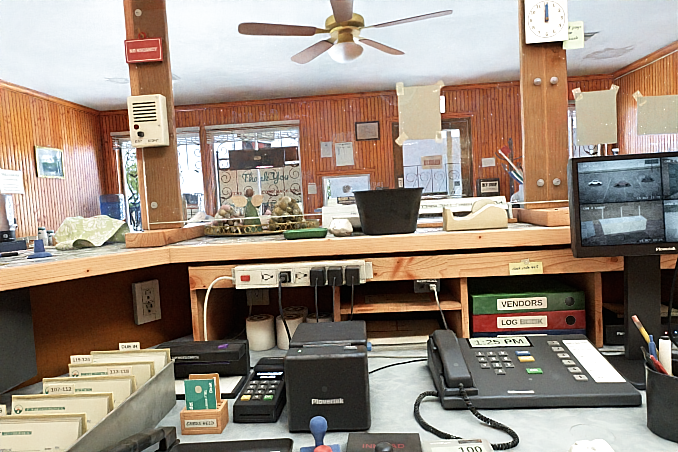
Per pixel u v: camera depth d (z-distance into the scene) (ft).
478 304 3.639
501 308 3.635
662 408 2.283
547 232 3.466
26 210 14.935
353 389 2.487
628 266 3.153
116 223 4.324
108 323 4.024
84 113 18.282
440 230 3.776
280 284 3.297
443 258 3.570
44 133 15.966
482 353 3.102
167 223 4.102
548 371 2.875
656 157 2.913
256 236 4.283
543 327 3.629
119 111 19.079
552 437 2.355
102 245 4.261
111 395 2.313
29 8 9.323
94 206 18.602
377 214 3.619
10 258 3.475
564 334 3.613
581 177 2.944
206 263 4.053
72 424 2.077
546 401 2.647
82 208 17.822
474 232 3.505
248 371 3.350
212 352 3.158
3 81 14.104
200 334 3.830
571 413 2.590
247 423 2.684
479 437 2.391
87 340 3.884
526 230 3.475
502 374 2.871
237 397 3.051
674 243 2.905
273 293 4.916
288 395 2.511
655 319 3.172
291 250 3.608
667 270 4.279
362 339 2.657
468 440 2.247
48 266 2.984
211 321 4.103
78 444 2.016
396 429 2.518
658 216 2.909
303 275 3.541
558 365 2.930
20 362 3.055
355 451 2.239
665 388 2.263
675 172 2.903
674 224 2.903
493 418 2.580
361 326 2.917
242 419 2.681
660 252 2.911
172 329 4.521
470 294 3.721
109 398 2.315
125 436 2.386
